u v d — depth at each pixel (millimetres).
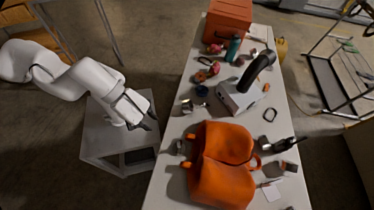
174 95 2083
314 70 2680
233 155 734
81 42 2448
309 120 2117
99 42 2498
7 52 475
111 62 2285
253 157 790
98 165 946
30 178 1389
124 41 2586
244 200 592
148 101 576
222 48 1238
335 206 1558
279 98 1038
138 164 1416
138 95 523
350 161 1850
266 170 761
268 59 780
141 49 2523
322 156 1842
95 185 1414
